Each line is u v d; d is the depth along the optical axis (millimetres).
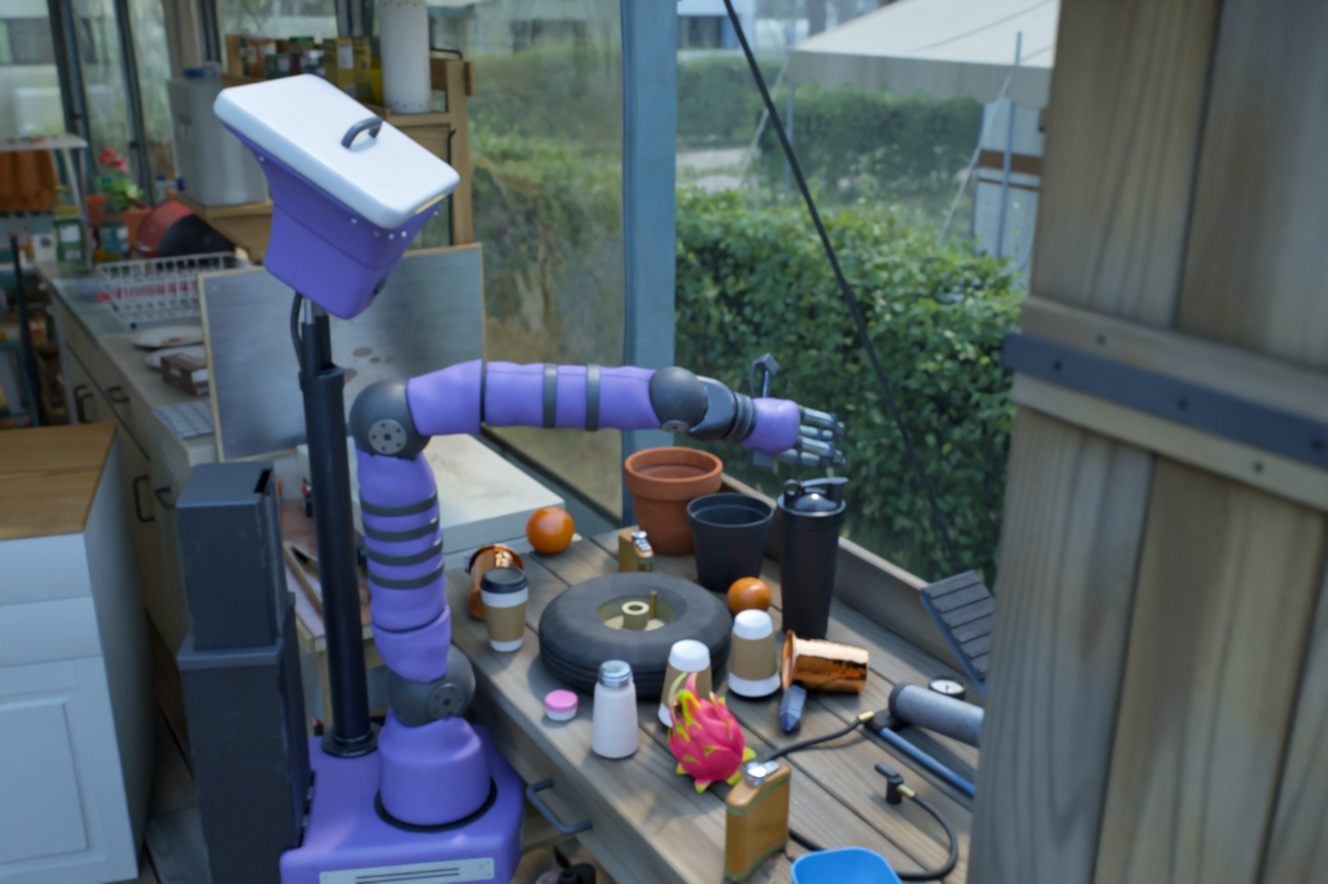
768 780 1311
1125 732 812
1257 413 676
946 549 4952
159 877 2637
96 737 2503
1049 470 828
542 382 1475
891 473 5310
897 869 1332
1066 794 866
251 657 1524
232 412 2547
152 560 3289
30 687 2434
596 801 1472
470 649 1767
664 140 2126
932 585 1471
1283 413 664
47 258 4943
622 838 1460
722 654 1668
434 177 1622
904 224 12893
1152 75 713
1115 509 788
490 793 1729
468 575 1988
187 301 3748
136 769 2737
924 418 5342
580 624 1661
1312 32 632
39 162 6773
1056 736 864
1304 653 699
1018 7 6660
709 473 2011
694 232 6100
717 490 2150
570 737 1561
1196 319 716
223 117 1403
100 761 2522
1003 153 7978
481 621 1845
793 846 1366
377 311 2646
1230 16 667
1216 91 681
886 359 4963
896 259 5101
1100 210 758
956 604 1463
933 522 5310
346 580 1739
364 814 1686
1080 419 781
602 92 17810
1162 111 711
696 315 6561
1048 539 839
